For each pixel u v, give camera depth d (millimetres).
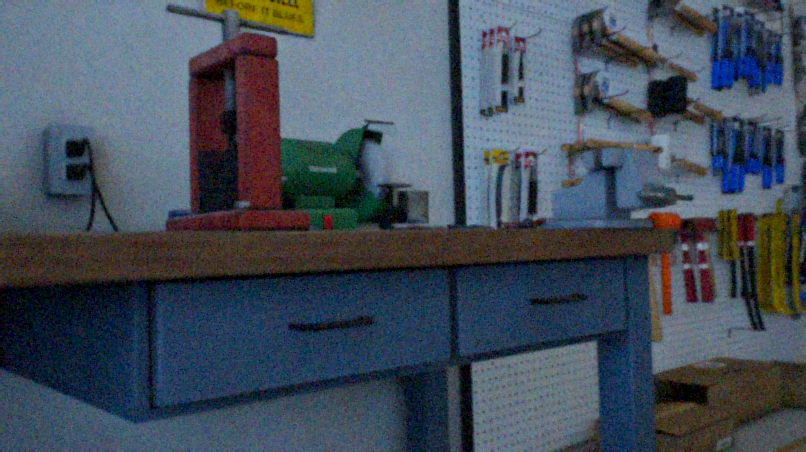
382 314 899
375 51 1721
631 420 1261
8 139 1198
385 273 905
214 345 751
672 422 1922
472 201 1843
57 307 900
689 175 2577
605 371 1300
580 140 2141
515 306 1063
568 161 2115
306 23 1585
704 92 2677
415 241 897
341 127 1646
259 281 789
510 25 1971
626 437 1268
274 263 765
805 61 3325
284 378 804
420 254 901
